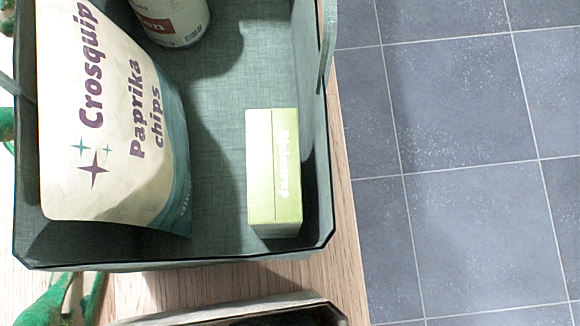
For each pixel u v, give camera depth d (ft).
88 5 1.113
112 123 1.080
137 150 1.149
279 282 1.672
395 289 4.474
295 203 1.200
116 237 1.506
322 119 1.043
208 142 1.760
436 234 4.571
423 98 4.832
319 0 1.878
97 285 1.624
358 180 4.674
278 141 1.231
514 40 4.950
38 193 1.020
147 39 1.839
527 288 4.471
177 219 1.479
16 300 1.663
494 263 4.516
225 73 1.811
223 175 1.736
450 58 4.913
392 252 4.540
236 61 1.820
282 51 1.827
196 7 1.655
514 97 4.831
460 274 4.498
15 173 0.950
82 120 1.010
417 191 4.651
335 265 1.683
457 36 4.960
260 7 1.863
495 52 4.925
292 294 1.315
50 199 0.920
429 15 5.006
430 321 4.418
